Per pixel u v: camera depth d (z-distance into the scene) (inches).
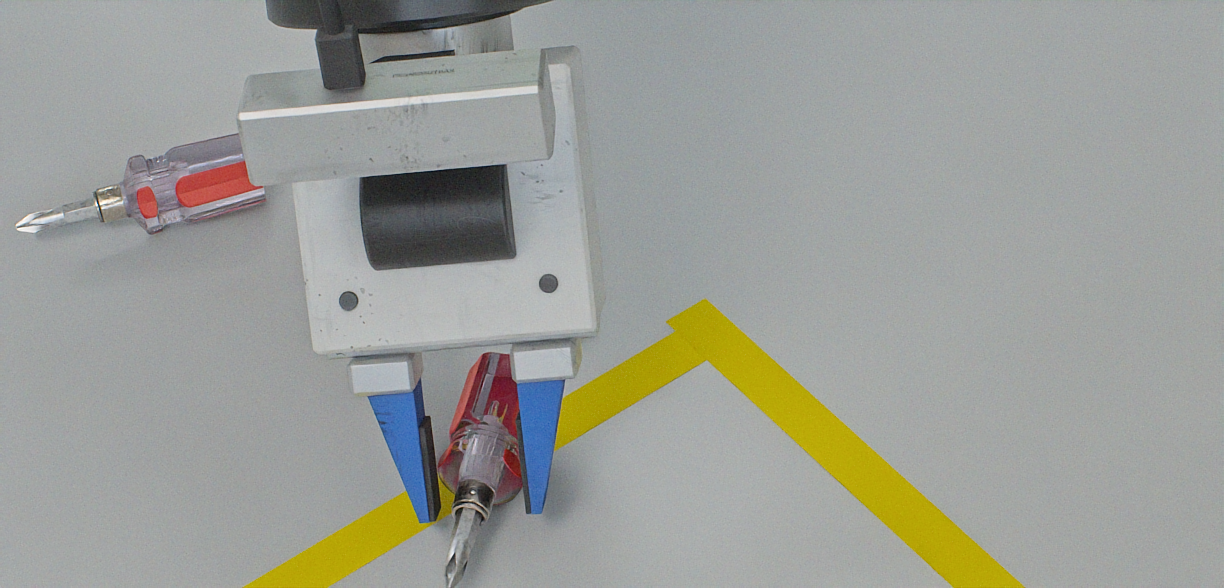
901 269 42.76
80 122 45.84
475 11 36.43
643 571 39.26
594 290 38.25
